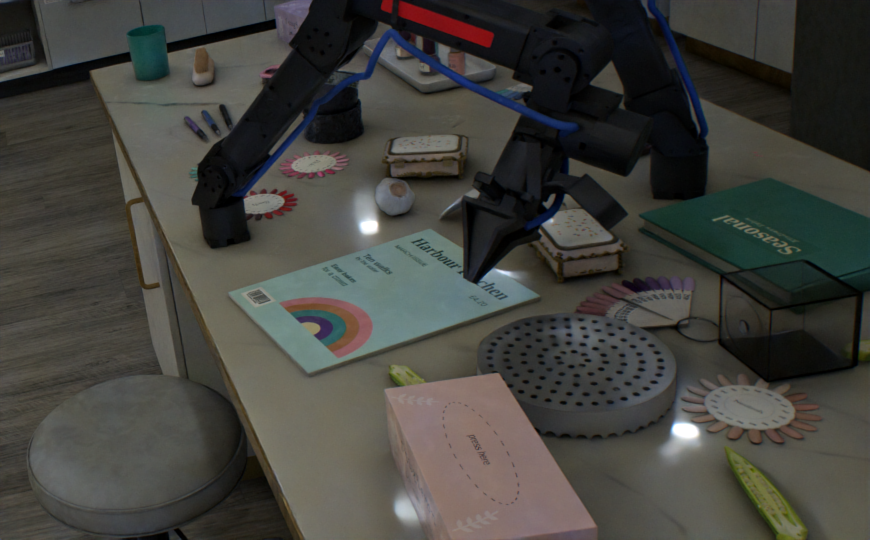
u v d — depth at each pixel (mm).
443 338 1138
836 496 834
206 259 1416
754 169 1328
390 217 1415
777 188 1230
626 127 1026
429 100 1763
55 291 3122
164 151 1804
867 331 1005
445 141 1486
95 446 1640
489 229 1086
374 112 1765
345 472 978
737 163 1351
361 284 1264
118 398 1744
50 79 4991
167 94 2076
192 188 1638
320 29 1176
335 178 1562
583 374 987
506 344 1055
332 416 1057
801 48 2349
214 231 1433
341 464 989
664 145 1265
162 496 1528
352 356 1133
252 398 1112
